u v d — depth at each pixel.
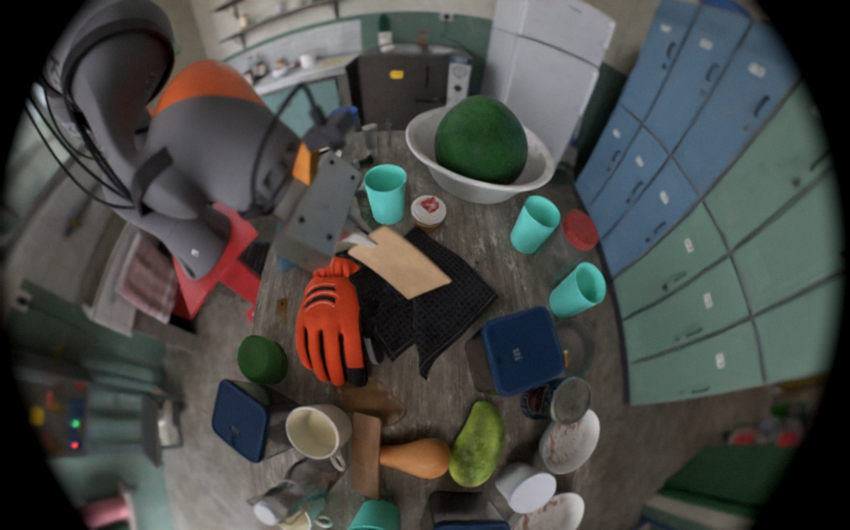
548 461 0.237
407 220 0.477
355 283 0.346
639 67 0.518
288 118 1.239
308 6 0.666
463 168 0.392
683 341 0.512
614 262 1.140
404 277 0.340
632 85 0.641
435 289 0.375
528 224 0.384
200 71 0.082
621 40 0.689
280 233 0.193
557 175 1.721
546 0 0.446
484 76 1.350
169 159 0.087
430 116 0.512
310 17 0.833
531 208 0.424
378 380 0.332
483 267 0.432
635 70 0.559
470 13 0.904
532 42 0.701
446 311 0.370
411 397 0.321
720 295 0.331
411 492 0.235
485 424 0.263
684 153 0.465
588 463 0.232
